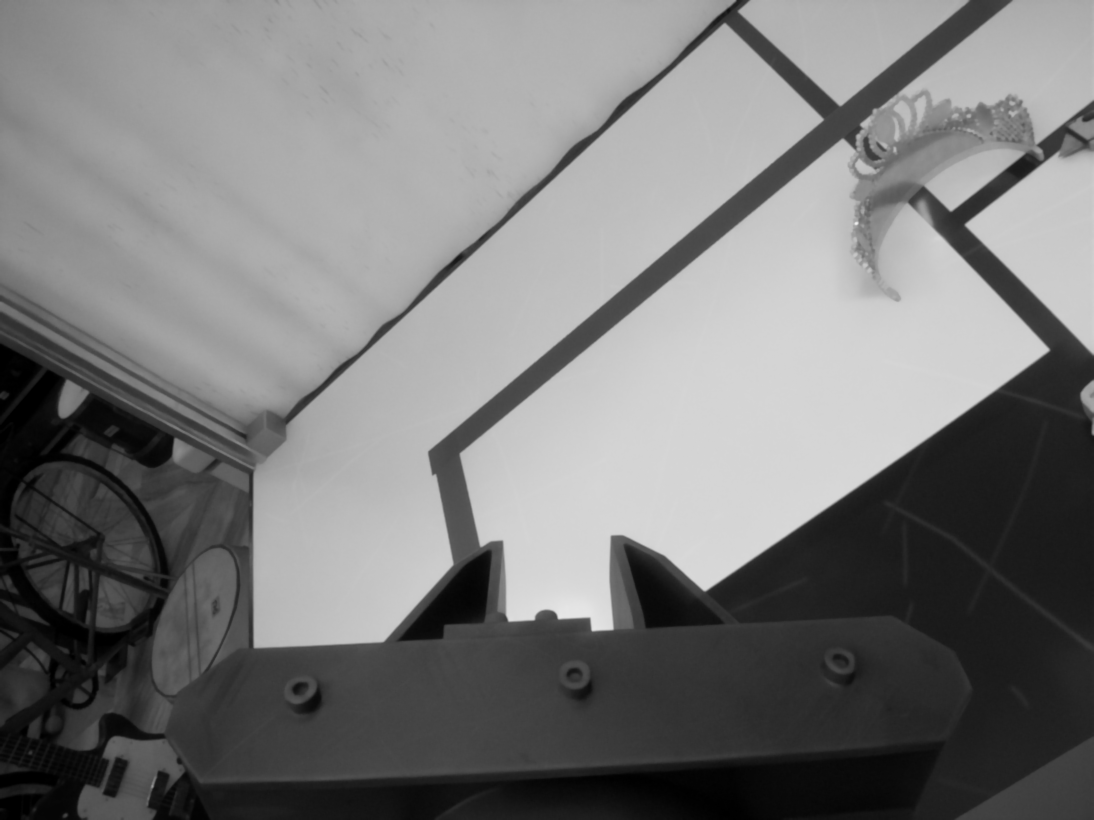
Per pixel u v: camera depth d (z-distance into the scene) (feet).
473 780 0.339
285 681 0.371
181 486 10.437
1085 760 1.404
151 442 7.325
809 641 0.389
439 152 3.090
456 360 3.106
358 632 2.757
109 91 2.606
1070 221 1.859
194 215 2.975
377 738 0.349
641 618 0.493
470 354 3.068
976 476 1.748
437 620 0.560
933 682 0.369
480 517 2.639
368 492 3.075
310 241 3.170
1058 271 1.827
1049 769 1.431
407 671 0.376
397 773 0.336
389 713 0.358
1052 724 1.460
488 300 3.151
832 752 0.344
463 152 3.129
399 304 3.473
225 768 0.336
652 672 0.375
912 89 2.324
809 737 0.348
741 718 0.356
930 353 1.938
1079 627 1.501
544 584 2.350
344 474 3.227
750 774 0.402
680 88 2.997
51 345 2.981
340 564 2.984
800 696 0.365
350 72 2.805
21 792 6.780
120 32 2.504
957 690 0.366
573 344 2.733
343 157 3.020
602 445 2.450
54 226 2.857
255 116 2.824
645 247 2.727
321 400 3.593
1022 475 1.689
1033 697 1.499
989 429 1.774
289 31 2.661
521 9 2.830
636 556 0.598
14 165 2.672
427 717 0.357
